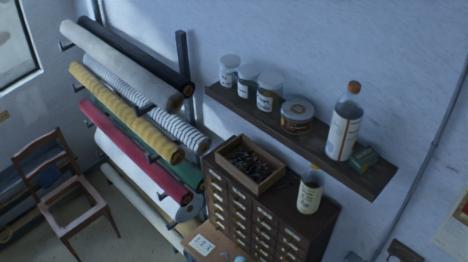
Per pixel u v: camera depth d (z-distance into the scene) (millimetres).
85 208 3033
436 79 856
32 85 2456
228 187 1531
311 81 1194
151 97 1544
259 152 1539
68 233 2366
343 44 1024
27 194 2627
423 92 906
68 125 2876
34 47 2348
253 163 1517
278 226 1395
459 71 793
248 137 1639
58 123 2792
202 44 1524
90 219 2473
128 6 1813
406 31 853
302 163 1454
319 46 1093
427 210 1088
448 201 1005
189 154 2192
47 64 2471
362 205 1316
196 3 1408
